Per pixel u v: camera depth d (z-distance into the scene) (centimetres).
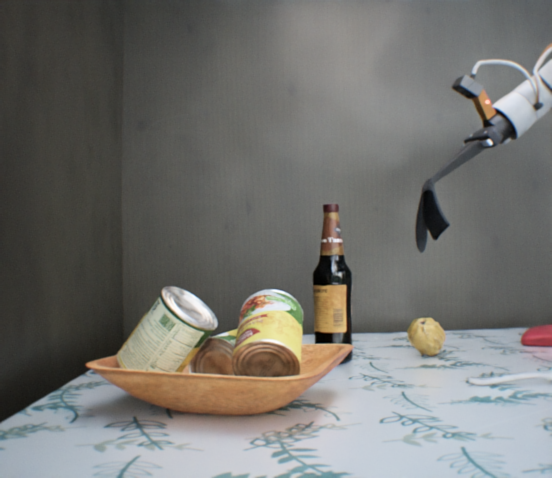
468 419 74.4
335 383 100.6
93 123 148.7
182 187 183.5
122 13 180.8
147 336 79.4
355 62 186.5
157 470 57.7
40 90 109.4
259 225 184.1
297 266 184.2
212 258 183.3
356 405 84.4
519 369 107.3
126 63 183.7
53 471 56.7
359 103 186.3
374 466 58.1
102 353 154.7
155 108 183.7
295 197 184.7
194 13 185.0
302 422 75.8
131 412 81.6
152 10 184.5
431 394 89.8
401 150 186.4
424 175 186.5
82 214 138.8
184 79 184.3
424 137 186.8
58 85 120.1
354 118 186.1
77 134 134.6
